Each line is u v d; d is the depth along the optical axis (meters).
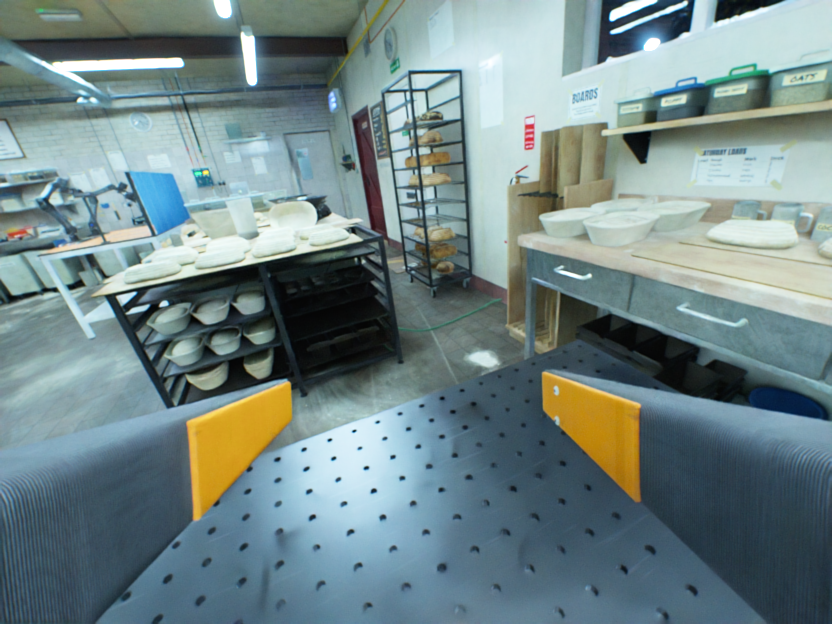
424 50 2.982
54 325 3.789
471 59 2.443
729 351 0.883
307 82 6.202
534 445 0.584
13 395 2.419
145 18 3.444
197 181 5.927
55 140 5.074
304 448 0.643
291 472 0.590
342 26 4.329
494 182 2.598
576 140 1.621
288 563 0.449
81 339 3.291
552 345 2.059
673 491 0.054
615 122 1.613
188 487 0.061
